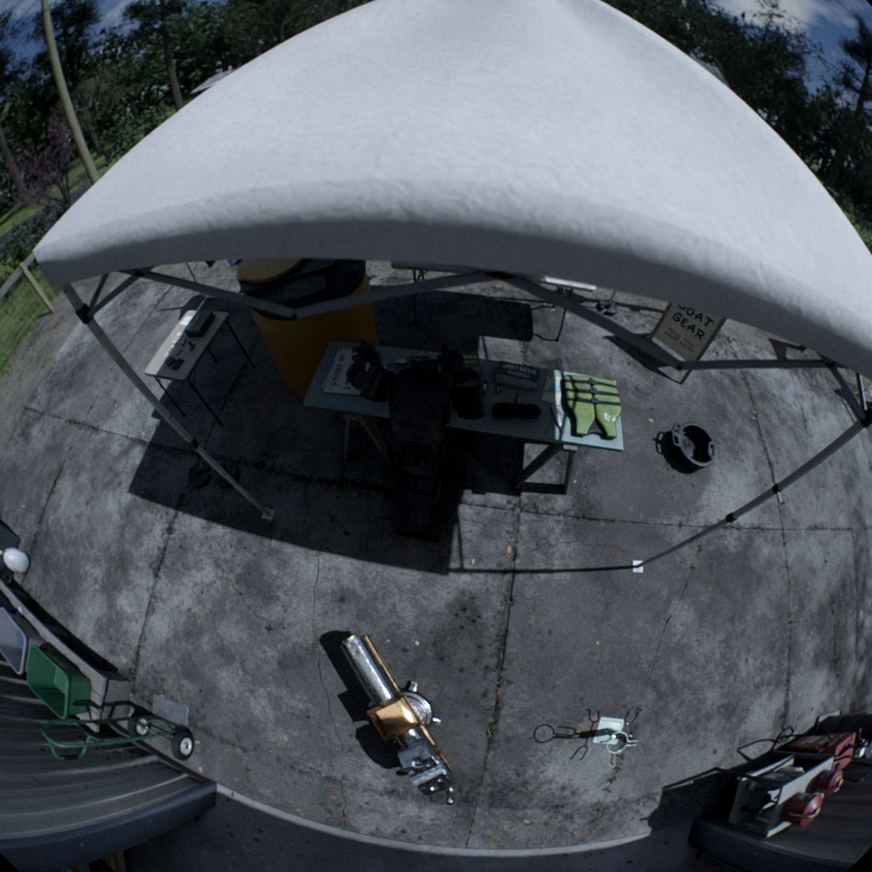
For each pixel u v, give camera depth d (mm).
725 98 590
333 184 551
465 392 1624
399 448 2821
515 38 638
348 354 2502
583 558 2546
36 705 1067
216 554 2538
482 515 2741
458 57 641
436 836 1467
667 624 2225
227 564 2503
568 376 2358
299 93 690
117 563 2410
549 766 1746
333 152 574
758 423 3149
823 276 480
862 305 457
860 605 1889
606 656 2151
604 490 2824
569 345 3636
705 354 3647
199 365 3551
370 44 716
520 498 2808
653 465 2928
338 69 703
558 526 2683
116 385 3455
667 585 2386
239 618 2293
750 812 889
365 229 620
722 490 2773
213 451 3013
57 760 727
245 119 672
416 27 717
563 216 540
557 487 2848
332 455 3002
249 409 3243
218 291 825
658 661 2083
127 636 2089
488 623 2328
